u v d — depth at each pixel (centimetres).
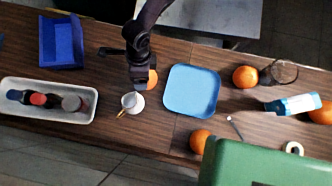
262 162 22.4
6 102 58.1
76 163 34.9
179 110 59.5
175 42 63.4
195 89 60.7
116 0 111.9
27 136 47.0
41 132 52.4
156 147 57.9
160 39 63.5
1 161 28.1
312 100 44.6
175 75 61.4
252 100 60.5
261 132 59.0
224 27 75.5
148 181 33.8
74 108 51.8
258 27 75.7
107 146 52.0
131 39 36.6
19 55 62.1
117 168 37.3
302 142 58.6
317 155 58.0
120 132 58.5
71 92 59.7
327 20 148.1
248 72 54.1
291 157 22.8
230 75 61.8
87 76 61.2
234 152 22.6
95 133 58.4
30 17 64.2
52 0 129.6
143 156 51.7
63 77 61.1
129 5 134.4
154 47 63.0
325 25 147.4
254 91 61.0
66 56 61.7
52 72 61.3
